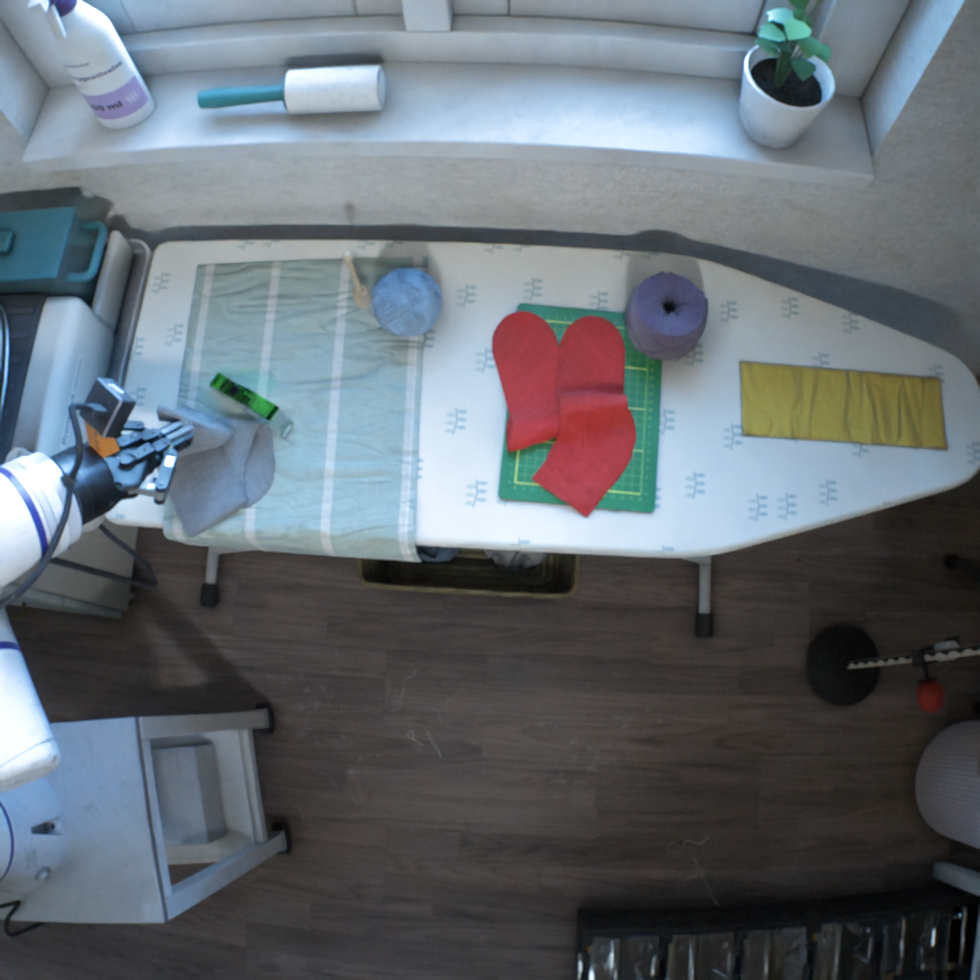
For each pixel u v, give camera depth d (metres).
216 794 1.460
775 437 0.932
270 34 0.818
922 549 1.795
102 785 1.025
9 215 0.894
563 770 1.694
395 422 0.942
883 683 1.721
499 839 1.659
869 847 1.630
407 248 1.000
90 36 0.704
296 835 1.665
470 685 1.742
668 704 1.724
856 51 0.770
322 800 1.684
